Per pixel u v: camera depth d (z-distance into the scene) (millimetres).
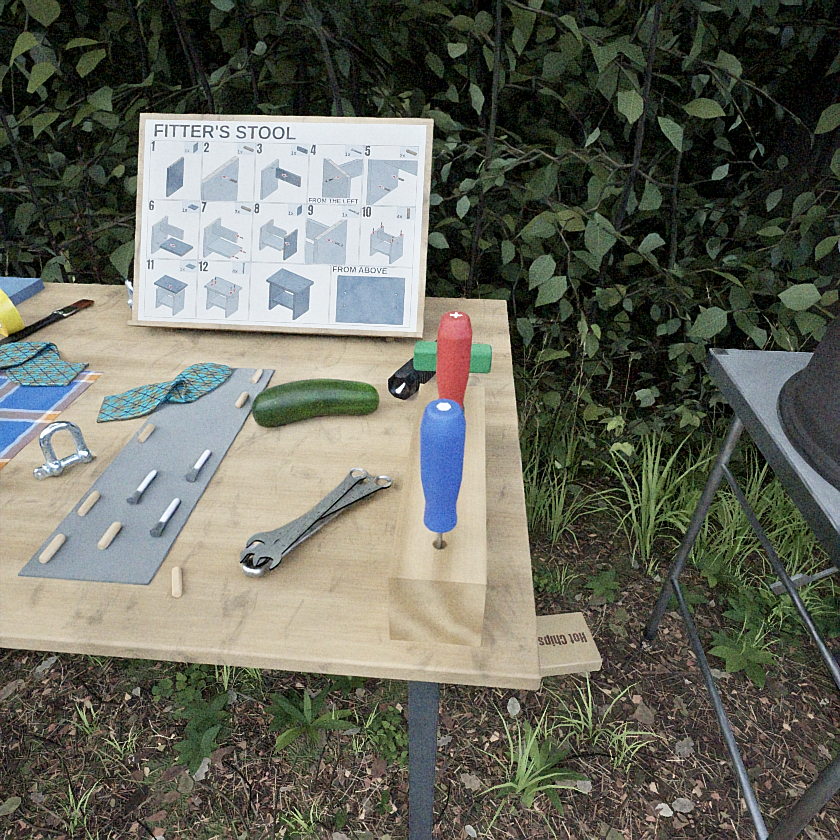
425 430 382
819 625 1318
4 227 1682
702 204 1691
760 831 858
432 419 376
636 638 1359
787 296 1309
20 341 892
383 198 878
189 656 462
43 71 1241
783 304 1413
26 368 813
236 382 790
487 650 459
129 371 818
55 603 493
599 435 1810
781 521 1599
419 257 877
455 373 514
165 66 1866
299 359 851
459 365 511
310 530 558
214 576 518
